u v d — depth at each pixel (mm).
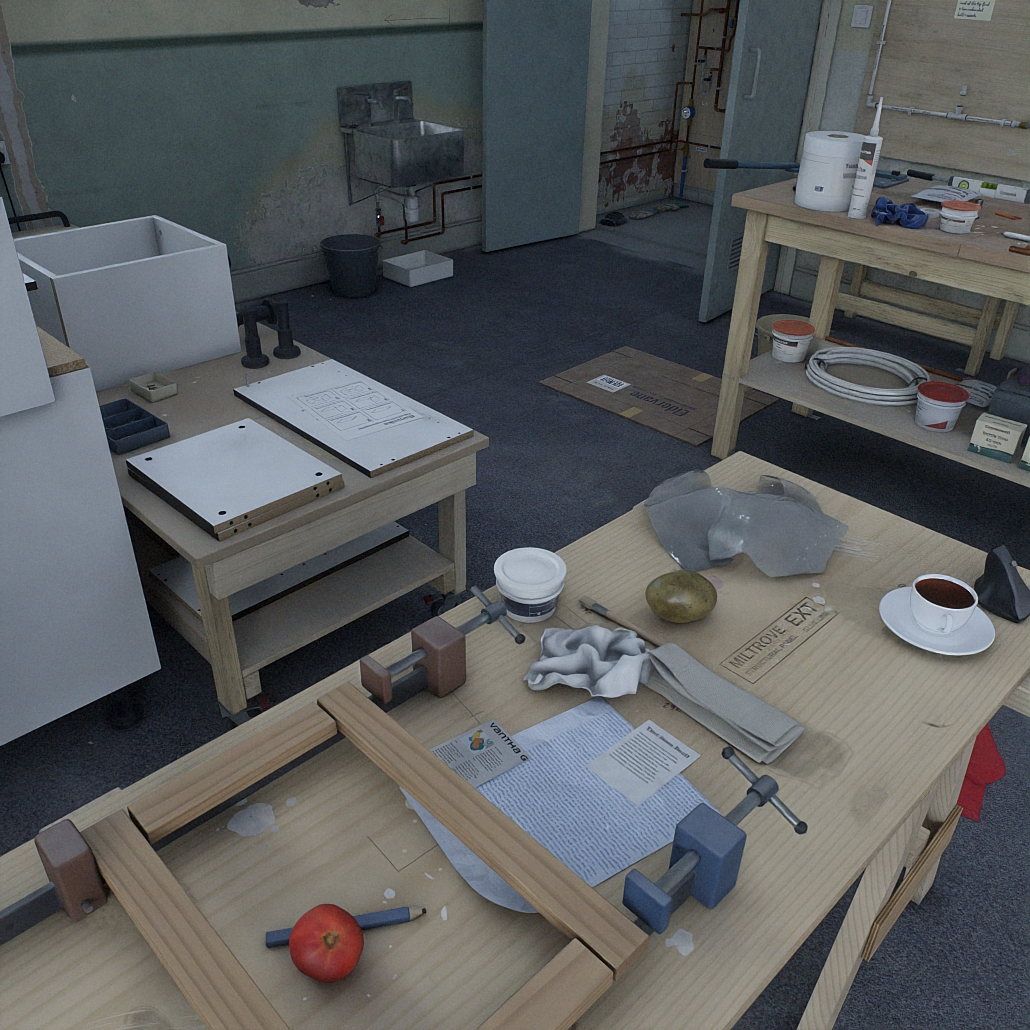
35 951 852
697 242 5666
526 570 1270
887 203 2619
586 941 810
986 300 3823
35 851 944
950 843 1890
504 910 898
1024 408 2670
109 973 835
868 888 1391
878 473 3218
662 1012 815
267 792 1015
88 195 3906
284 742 1000
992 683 1191
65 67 3659
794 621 1292
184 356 2485
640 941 810
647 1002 823
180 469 1951
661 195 6597
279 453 2020
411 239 5126
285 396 2312
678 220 6108
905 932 1717
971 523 2949
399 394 2336
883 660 1225
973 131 3935
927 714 1140
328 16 4338
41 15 3534
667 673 1154
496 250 5431
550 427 3469
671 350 4151
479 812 926
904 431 2782
